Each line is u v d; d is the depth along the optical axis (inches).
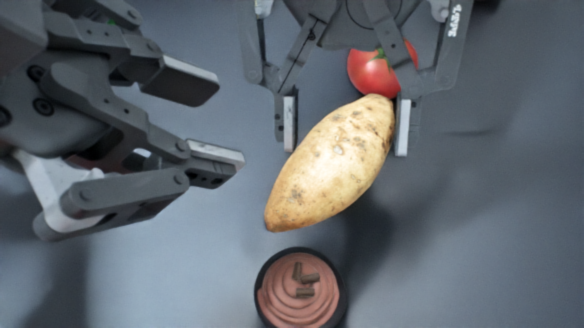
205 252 20.11
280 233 20.33
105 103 10.32
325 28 15.16
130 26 12.45
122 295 19.59
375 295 19.44
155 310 19.38
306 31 14.99
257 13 15.15
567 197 20.70
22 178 21.33
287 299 17.15
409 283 19.58
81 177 9.82
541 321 19.06
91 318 19.33
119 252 20.18
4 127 9.15
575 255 19.89
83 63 10.84
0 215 20.79
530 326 19.01
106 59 11.38
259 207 20.73
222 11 24.15
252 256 20.03
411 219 20.46
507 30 23.51
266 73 15.84
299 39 15.07
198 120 22.16
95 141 10.72
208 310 19.34
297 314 17.20
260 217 20.58
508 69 22.80
